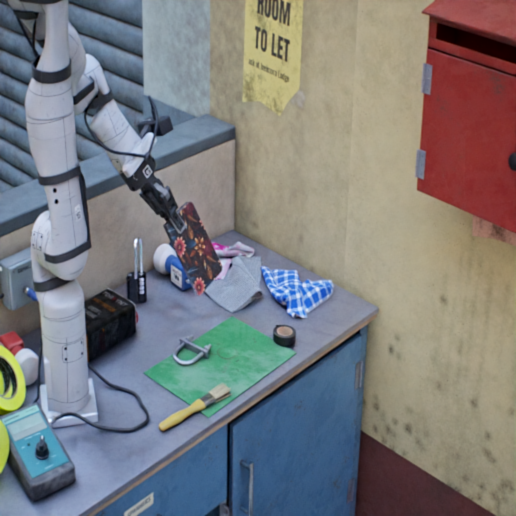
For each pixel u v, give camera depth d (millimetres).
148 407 1967
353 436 2425
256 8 2411
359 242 2353
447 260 2170
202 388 2026
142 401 1984
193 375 2065
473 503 2284
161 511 1885
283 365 2112
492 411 2178
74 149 1737
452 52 1891
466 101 1890
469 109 1889
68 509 1703
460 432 2263
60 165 1715
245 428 2048
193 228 2073
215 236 2621
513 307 2068
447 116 1932
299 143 2419
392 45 2136
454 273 2164
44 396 1950
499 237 2051
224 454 2001
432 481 2365
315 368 2204
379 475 2497
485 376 2169
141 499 1828
